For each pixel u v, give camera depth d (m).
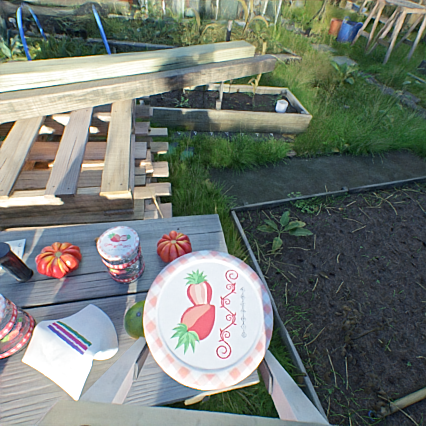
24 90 0.949
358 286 1.347
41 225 0.806
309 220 1.617
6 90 0.940
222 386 0.140
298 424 0.076
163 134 1.629
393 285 1.383
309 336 1.127
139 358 0.143
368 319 1.238
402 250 1.543
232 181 1.948
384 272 1.428
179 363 0.142
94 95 1.039
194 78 1.265
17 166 0.789
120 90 1.087
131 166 1.003
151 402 0.470
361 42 4.799
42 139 1.201
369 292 1.326
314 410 0.114
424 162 2.414
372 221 1.661
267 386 0.143
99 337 0.485
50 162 1.145
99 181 0.953
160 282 0.164
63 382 0.453
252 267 1.362
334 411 0.985
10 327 0.442
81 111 1.035
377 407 0.960
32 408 0.450
